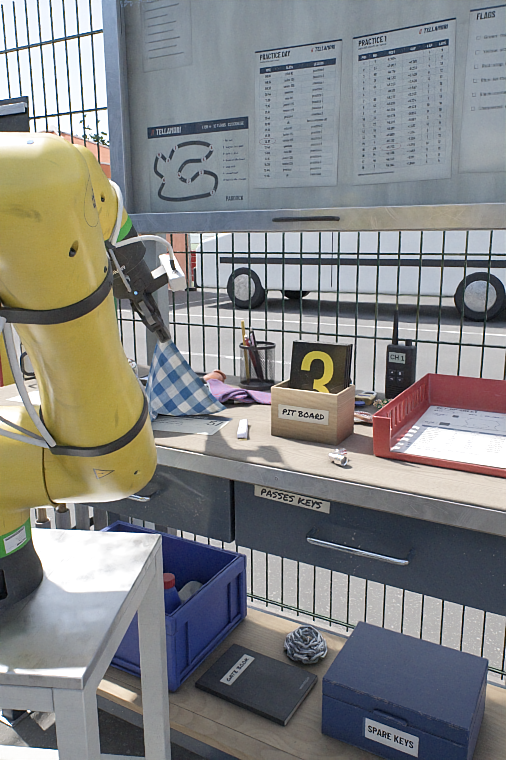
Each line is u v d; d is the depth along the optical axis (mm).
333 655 1376
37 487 767
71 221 484
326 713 1144
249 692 1248
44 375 625
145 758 1062
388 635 1253
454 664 1167
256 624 1488
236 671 1309
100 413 671
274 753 1115
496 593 832
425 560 872
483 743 1134
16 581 819
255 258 9665
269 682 1276
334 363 1036
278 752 1117
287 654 1368
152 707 1037
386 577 907
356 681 1123
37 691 688
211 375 1325
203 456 974
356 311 1510
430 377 1222
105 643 748
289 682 1276
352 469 894
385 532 894
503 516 766
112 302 599
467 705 1064
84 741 694
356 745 1127
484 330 1375
